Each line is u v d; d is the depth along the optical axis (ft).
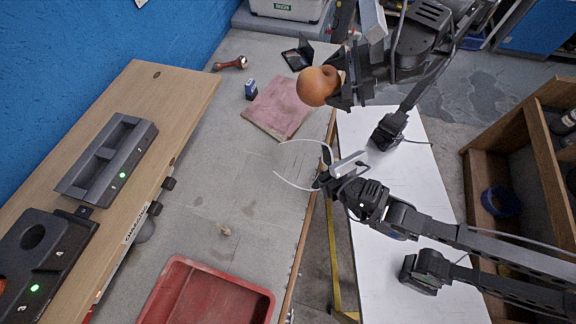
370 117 3.513
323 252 4.864
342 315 3.382
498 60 7.503
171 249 2.100
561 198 3.154
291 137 2.642
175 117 1.784
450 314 2.303
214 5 3.154
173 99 1.875
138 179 1.538
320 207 5.328
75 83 1.726
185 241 2.131
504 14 7.369
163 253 2.086
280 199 2.300
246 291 1.913
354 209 1.741
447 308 2.328
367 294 2.409
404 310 2.332
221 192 2.353
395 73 1.266
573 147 3.226
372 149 3.244
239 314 1.837
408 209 1.567
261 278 1.969
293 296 4.495
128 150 1.496
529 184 4.649
